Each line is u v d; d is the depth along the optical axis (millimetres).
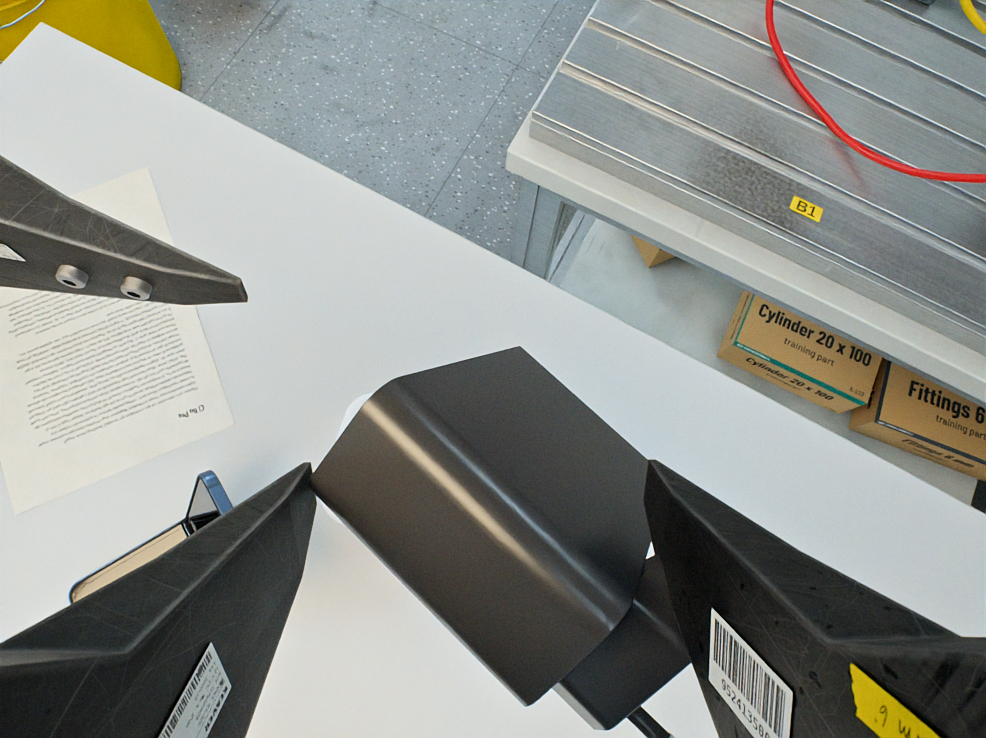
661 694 378
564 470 130
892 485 417
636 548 122
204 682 83
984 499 1294
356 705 370
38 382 410
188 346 421
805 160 482
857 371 1048
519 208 623
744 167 478
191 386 414
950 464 1088
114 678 66
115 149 457
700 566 100
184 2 1531
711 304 1166
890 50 514
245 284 434
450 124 1469
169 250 131
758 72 501
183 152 459
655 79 495
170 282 135
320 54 1506
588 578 103
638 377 429
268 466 403
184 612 79
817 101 490
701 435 420
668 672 111
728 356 1116
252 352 422
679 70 498
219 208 448
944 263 464
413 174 1431
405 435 109
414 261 444
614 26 507
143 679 71
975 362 479
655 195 503
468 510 106
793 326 1064
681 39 506
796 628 76
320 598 384
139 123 463
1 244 129
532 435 134
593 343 434
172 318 425
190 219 445
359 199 454
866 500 414
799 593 80
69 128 460
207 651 84
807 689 74
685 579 106
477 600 108
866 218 471
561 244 1204
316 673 373
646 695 113
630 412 422
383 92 1485
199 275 132
